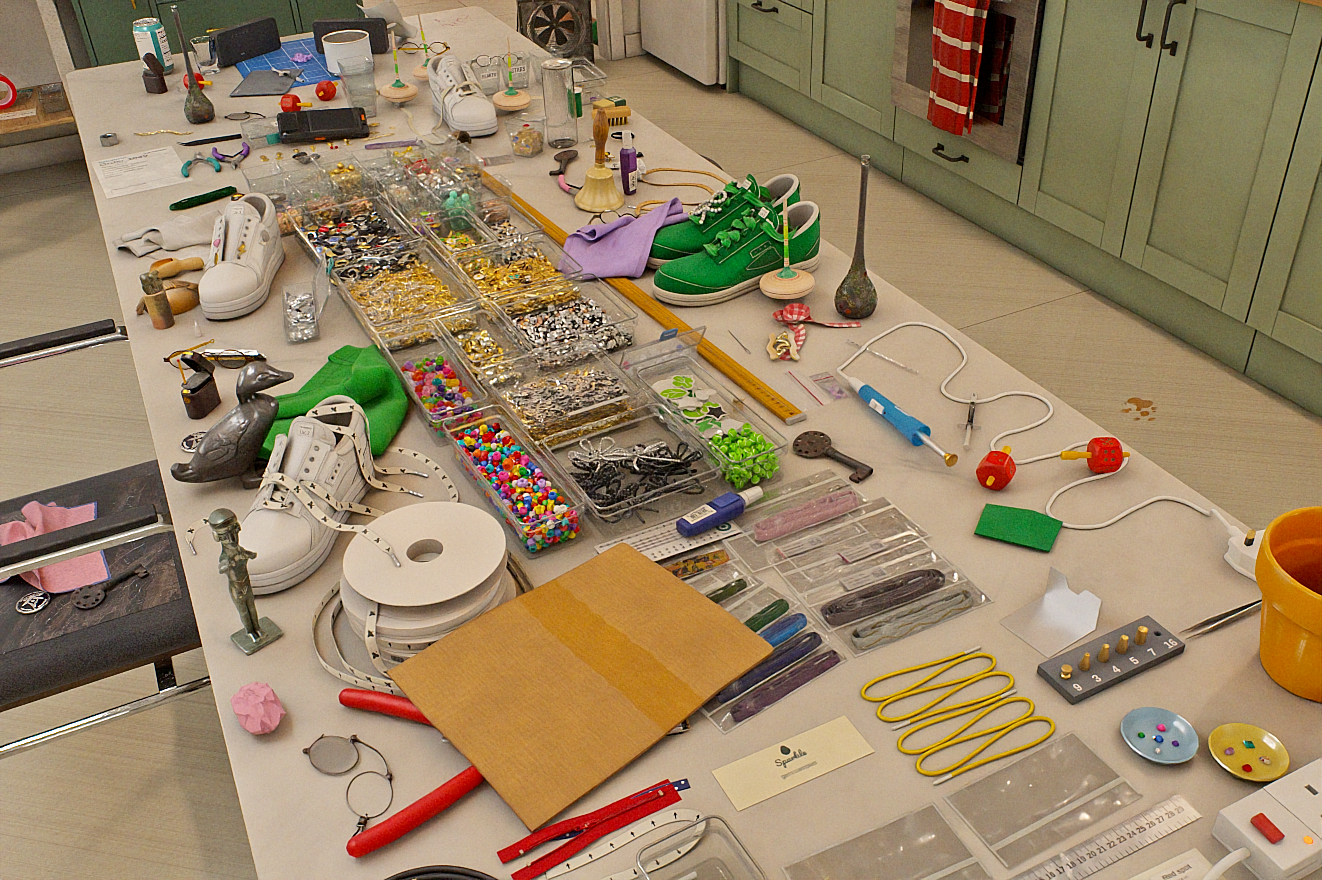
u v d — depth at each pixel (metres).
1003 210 3.498
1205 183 2.768
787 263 1.647
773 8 4.237
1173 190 2.858
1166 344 3.005
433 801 0.960
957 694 1.054
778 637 1.107
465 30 2.881
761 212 1.694
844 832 0.940
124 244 1.899
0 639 1.598
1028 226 3.419
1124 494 1.280
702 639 1.094
